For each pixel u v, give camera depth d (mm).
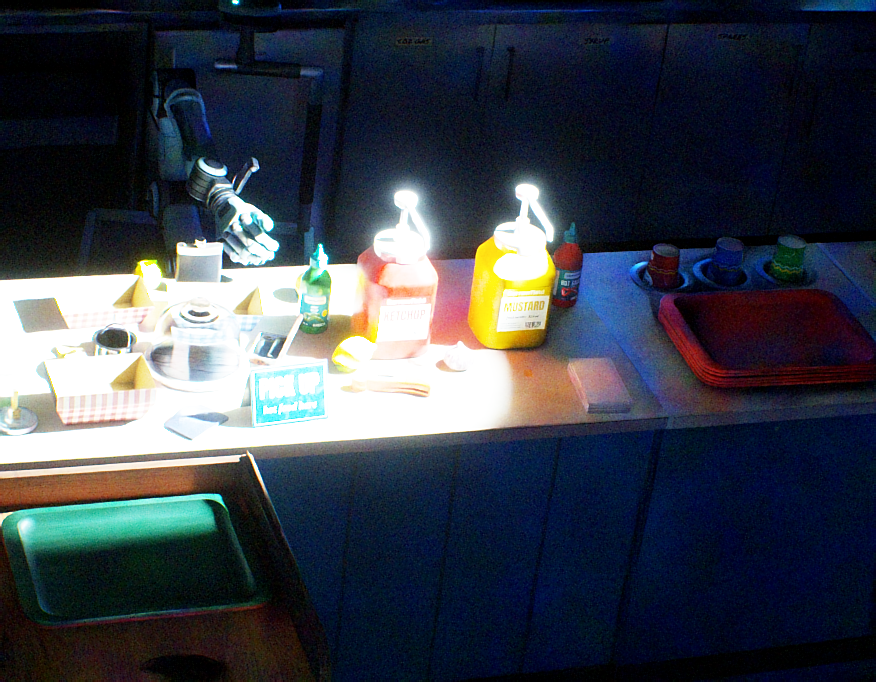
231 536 3601
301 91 6125
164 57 5940
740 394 4262
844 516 4487
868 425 4376
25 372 4019
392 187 6421
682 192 6750
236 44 5987
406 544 4178
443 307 4424
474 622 4336
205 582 3498
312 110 5161
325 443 3946
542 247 4235
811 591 4572
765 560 4482
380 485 4085
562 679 4473
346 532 4118
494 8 6187
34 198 6142
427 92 6292
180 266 4311
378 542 4155
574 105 6467
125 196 6310
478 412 4089
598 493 4261
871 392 4330
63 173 6129
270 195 6267
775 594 4543
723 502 4362
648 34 6418
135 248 5350
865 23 6583
